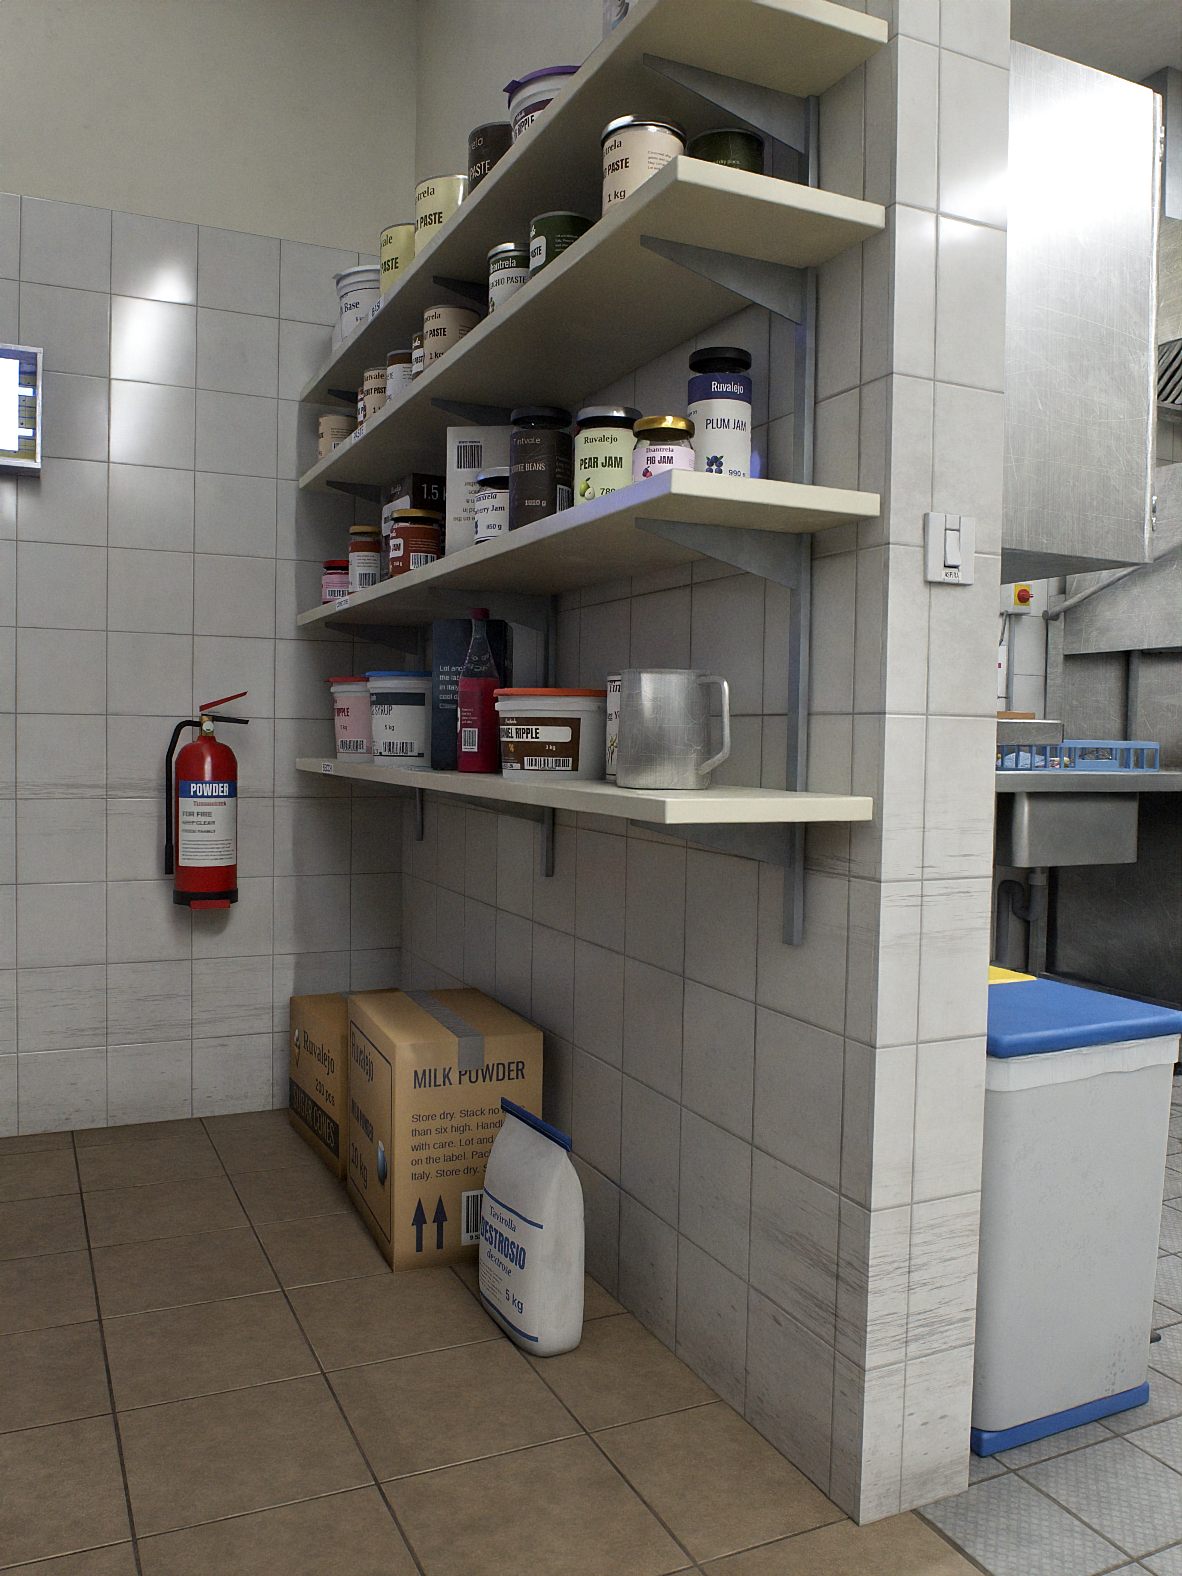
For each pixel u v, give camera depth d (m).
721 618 1.774
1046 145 1.579
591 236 1.503
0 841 2.817
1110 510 1.651
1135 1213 1.709
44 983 2.870
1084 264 1.614
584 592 2.198
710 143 1.552
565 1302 1.888
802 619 1.564
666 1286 1.923
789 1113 1.618
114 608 2.901
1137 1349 1.732
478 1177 2.221
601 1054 2.136
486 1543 1.439
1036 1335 1.640
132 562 2.913
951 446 1.465
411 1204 2.176
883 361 1.440
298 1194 2.540
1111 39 3.701
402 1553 1.418
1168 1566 1.403
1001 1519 1.494
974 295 1.471
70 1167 2.664
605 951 2.122
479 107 2.730
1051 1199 1.634
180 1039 3.006
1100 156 1.620
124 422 2.892
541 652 2.377
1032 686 4.123
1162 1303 2.087
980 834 1.509
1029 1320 1.632
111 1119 2.945
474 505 2.113
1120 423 1.653
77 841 2.888
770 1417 1.656
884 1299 1.478
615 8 1.616
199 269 2.947
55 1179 2.589
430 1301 2.068
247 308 2.999
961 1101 1.515
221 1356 1.867
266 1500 1.512
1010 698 4.061
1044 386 1.592
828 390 1.539
